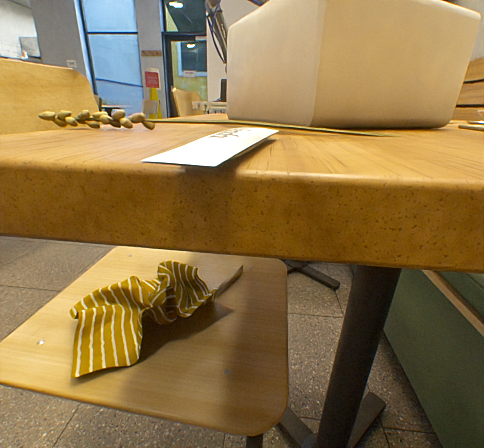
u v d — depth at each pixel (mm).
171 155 58
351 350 440
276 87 224
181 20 6010
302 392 776
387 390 788
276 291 485
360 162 83
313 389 785
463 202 65
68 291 468
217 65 2961
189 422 282
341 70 188
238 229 74
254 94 259
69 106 500
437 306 635
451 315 588
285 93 214
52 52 5590
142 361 344
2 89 394
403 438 672
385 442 663
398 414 725
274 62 222
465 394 533
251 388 315
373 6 180
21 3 6989
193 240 77
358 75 195
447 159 92
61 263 1368
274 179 68
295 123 209
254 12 242
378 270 375
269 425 279
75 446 636
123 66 7015
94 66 5872
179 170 71
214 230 75
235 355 357
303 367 852
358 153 100
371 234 71
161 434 666
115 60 6641
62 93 488
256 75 251
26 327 390
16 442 637
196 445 646
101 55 6087
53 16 5335
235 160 80
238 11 2754
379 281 380
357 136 165
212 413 288
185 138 131
